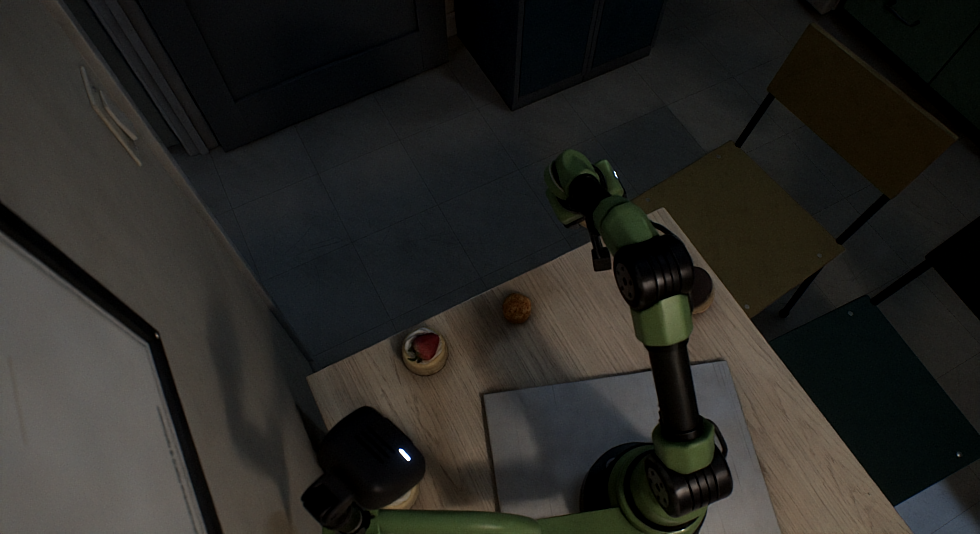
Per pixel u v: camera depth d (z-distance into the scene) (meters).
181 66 1.864
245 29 1.887
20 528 0.254
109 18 1.694
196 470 0.466
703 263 1.191
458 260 2.034
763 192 1.600
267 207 2.126
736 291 1.477
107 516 0.324
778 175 2.179
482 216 2.107
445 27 2.257
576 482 1.002
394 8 2.097
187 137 2.142
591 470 0.966
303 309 1.959
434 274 2.012
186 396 0.566
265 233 2.081
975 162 2.202
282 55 2.028
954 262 1.255
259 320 1.224
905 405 1.354
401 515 0.677
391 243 2.063
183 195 1.028
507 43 2.071
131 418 0.410
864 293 1.977
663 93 2.345
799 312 1.949
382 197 2.142
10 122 0.455
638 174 2.181
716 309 1.149
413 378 1.093
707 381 1.075
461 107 2.316
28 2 0.645
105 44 1.829
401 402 1.075
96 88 0.739
